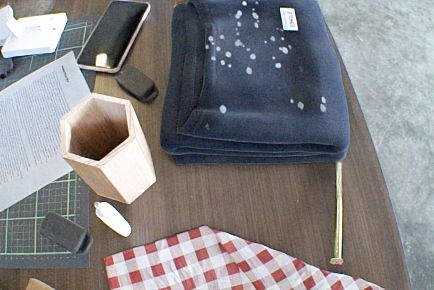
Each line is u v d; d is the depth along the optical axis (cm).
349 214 42.6
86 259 39.6
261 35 50.0
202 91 45.5
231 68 46.8
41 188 43.7
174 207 43.1
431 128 133.9
